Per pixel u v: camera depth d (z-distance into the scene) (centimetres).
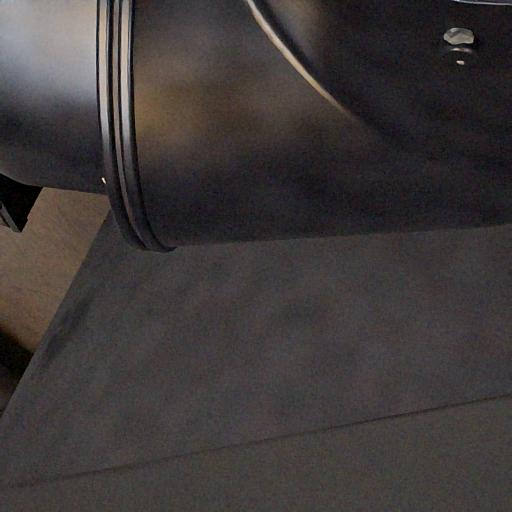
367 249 29.2
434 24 15.4
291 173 19.9
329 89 18.8
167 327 31.0
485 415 5.5
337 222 21.3
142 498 5.5
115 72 18.7
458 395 26.7
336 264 29.3
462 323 27.5
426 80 17.1
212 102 19.0
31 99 20.1
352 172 19.9
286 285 29.6
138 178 19.9
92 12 19.1
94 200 45.7
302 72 18.7
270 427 27.6
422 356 27.4
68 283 53.4
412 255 28.7
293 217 21.0
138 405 29.9
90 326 33.7
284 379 28.2
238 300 30.1
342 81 18.3
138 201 20.3
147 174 19.9
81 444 30.4
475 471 5.2
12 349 63.7
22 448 32.5
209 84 18.8
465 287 28.0
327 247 29.7
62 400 32.3
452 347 27.3
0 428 35.6
